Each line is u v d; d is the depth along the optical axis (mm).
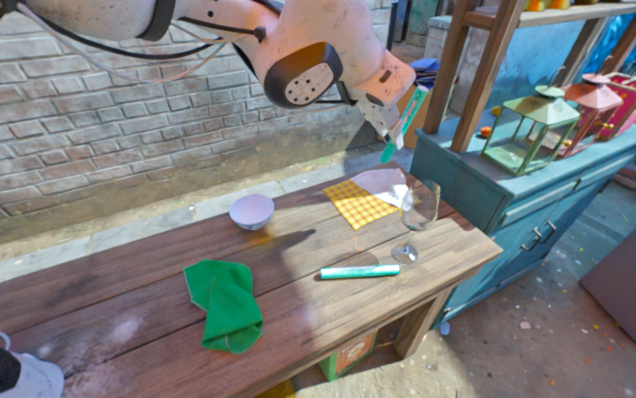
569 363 1236
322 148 2396
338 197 903
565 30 2921
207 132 1868
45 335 578
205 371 531
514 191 746
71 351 556
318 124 2227
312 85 379
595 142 940
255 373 529
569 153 848
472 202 889
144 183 1876
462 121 834
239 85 1776
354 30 352
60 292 650
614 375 1202
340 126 2342
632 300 1287
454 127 1013
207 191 2087
